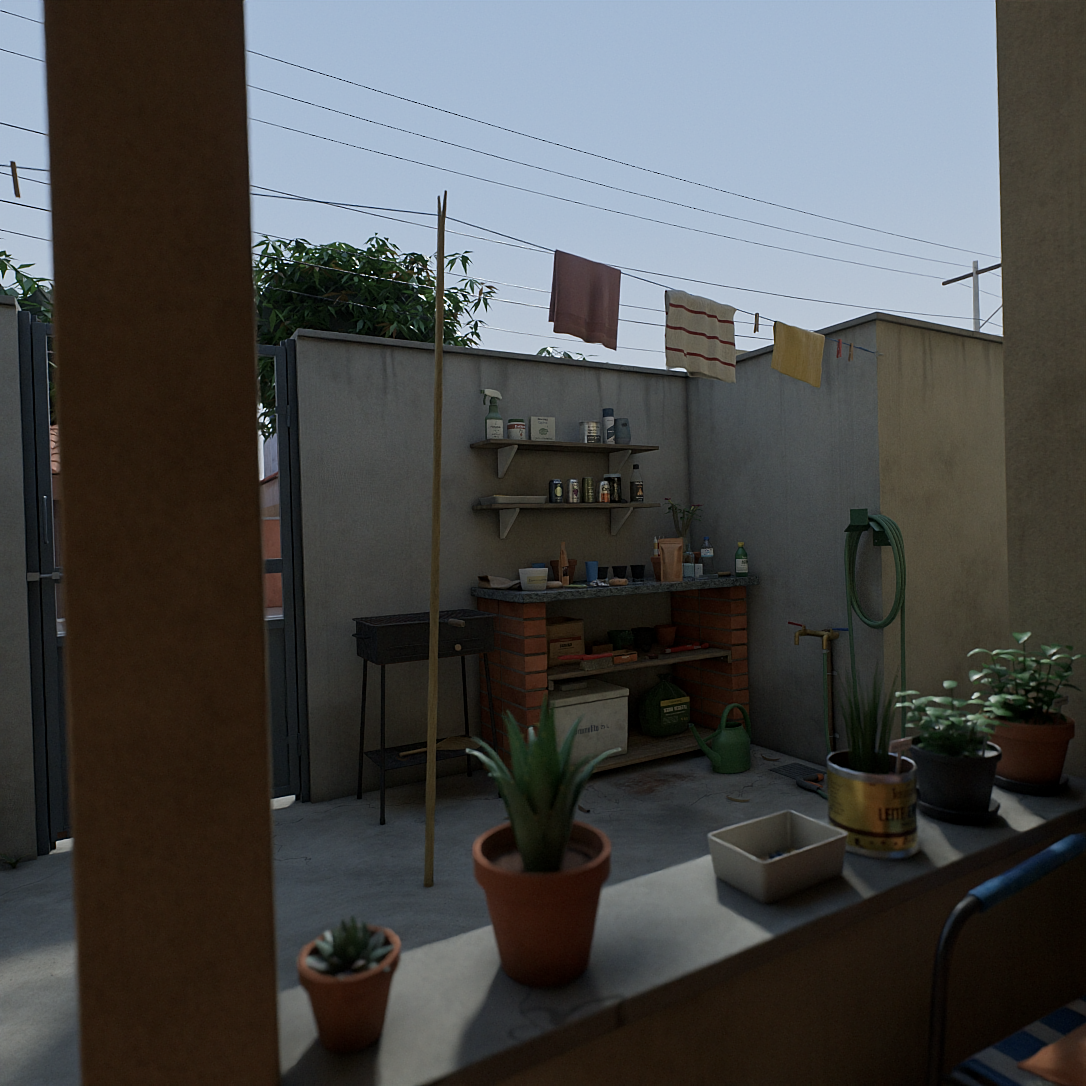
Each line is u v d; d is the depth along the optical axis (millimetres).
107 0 577
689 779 3187
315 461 3037
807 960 949
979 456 3378
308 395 3024
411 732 3239
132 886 583
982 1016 1147
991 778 1189
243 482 626
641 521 3878
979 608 3372
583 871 773
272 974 636
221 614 616
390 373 3199
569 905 775
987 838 1131
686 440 4035
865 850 1079
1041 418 1432
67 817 2643
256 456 631
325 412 3058
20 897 2281
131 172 585
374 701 3157
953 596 3271
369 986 689
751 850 1069
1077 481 1381
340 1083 659
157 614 593
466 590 3374
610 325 2287
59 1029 1648
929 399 3189
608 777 3244
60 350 561
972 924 1134
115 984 577
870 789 1073
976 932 1140
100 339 574
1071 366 1384
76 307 566
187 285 605
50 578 2605
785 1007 929
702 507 3954
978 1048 1141
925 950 1075
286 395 3010
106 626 575
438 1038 715
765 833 1086
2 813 2508
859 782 1081
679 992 801
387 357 3192
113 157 579
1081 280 1365
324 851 2555
